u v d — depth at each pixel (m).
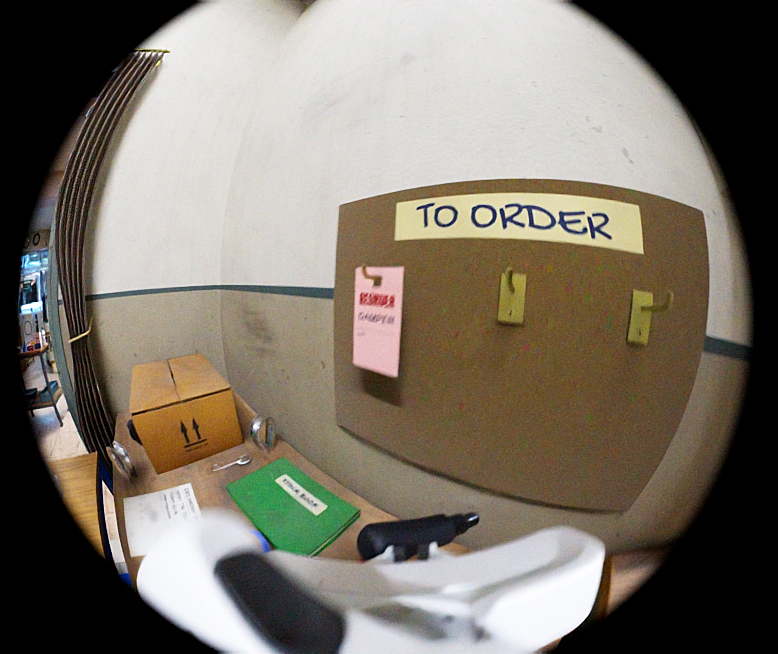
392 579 0.069
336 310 0.320
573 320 0.156
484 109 0.177
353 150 0.295
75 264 0.208
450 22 0.144
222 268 0.692
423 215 0.229
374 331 0.245
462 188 0.200
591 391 0.147
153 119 0.288
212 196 0.618
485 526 0.226
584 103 0.104
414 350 0.254
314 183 0.352
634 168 0.096
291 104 0.399
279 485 0.329
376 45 0.234
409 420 0.267
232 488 0.288
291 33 0.455
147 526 0.122
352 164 0.298
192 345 0.653
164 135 0.362
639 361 0.116
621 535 0.092
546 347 0.173
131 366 0.444
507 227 0.182
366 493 0.360
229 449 0.413
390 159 0.260
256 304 0.515
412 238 0.240
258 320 0.516
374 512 0.317
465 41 0.150
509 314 0.188
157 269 0.508
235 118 0.564
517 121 0.161
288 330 0.432
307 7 0.396
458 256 0.214
